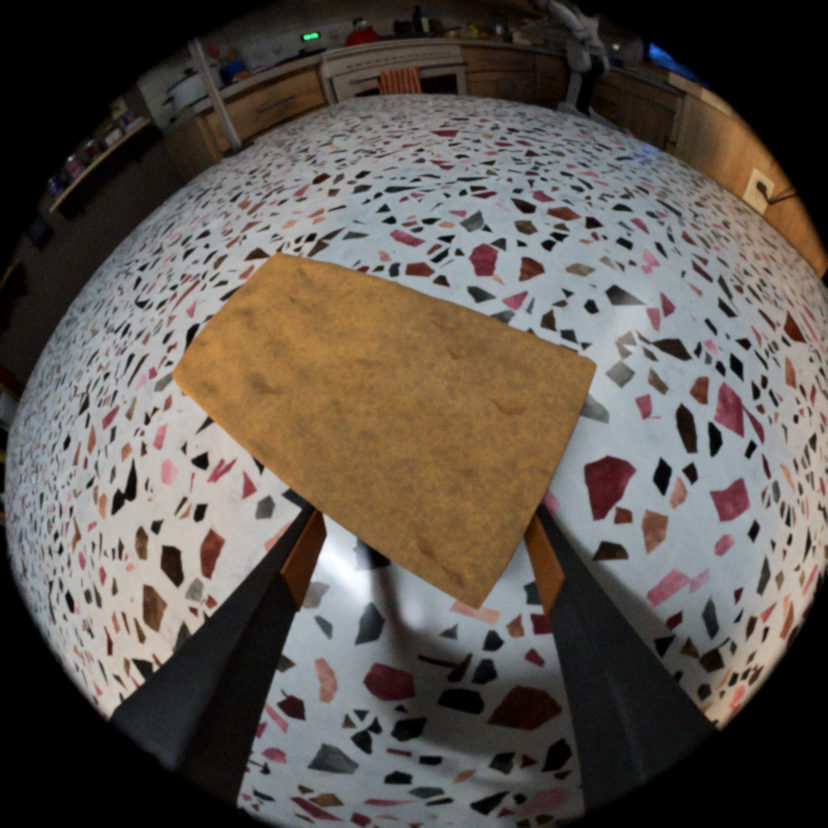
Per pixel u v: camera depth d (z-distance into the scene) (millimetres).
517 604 104
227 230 255
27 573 116
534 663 92
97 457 161
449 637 102
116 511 140
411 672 97
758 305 144
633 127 1329
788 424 104
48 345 320
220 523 131
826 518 65
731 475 105
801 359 117
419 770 72
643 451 120
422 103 417
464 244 186
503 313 159
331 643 104
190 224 298
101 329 243
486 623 102
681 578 93
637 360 139
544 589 72
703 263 165
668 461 116
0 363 401
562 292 161
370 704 91
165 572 121
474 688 91
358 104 495
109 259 378
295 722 86
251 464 142
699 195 220
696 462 113
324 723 86
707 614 81
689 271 162
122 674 87
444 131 304
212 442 150
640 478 116
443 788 65
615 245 176
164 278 244
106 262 377
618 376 137
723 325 140
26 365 575
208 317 194
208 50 358
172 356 185
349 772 72
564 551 70
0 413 329
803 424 99
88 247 665
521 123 314
